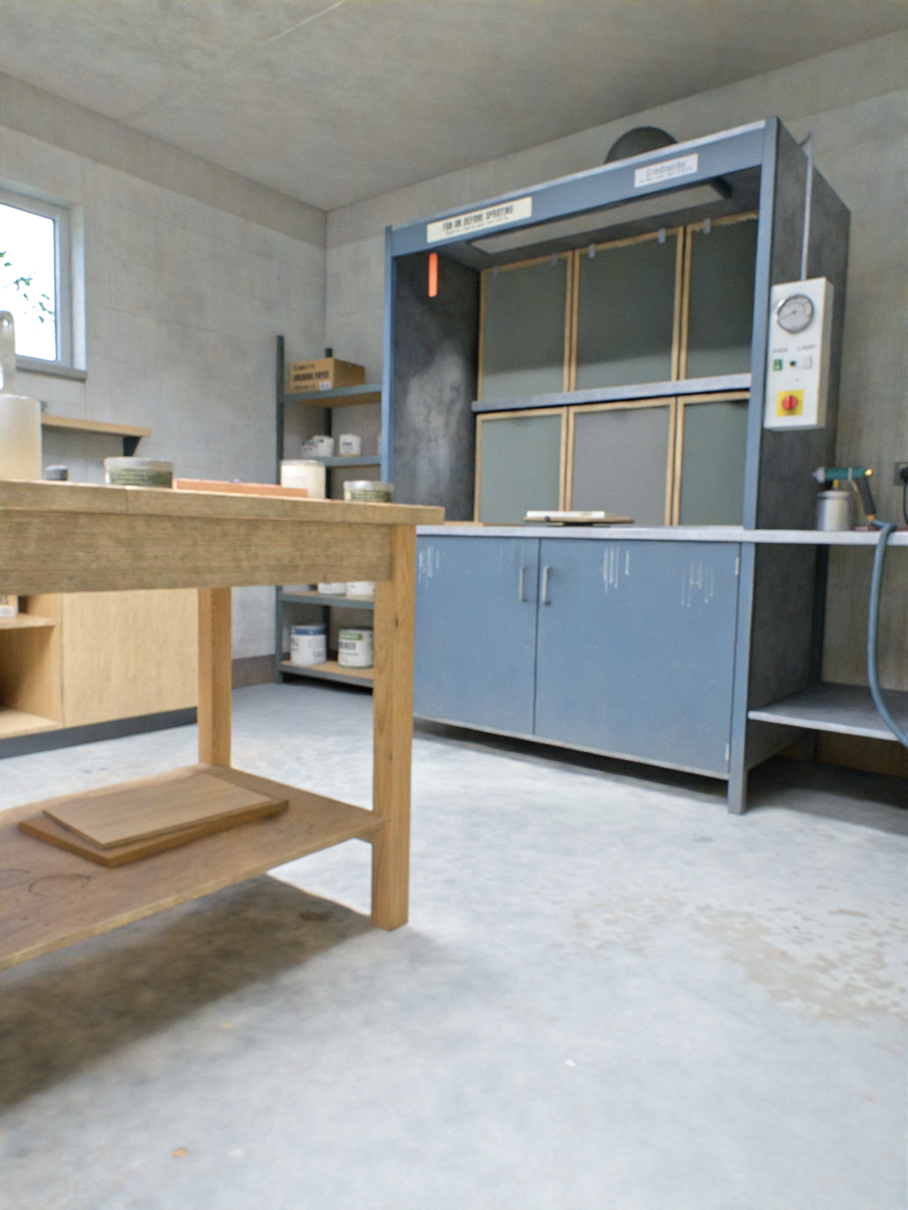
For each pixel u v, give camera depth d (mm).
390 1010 1452
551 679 2920
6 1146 1112
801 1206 1043
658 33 2936
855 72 2974
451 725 3652
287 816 1726
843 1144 1153
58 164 3485
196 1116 1177
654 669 2678
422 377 3468
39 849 1518
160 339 3907
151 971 1561
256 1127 1159
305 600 4353
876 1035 1412
